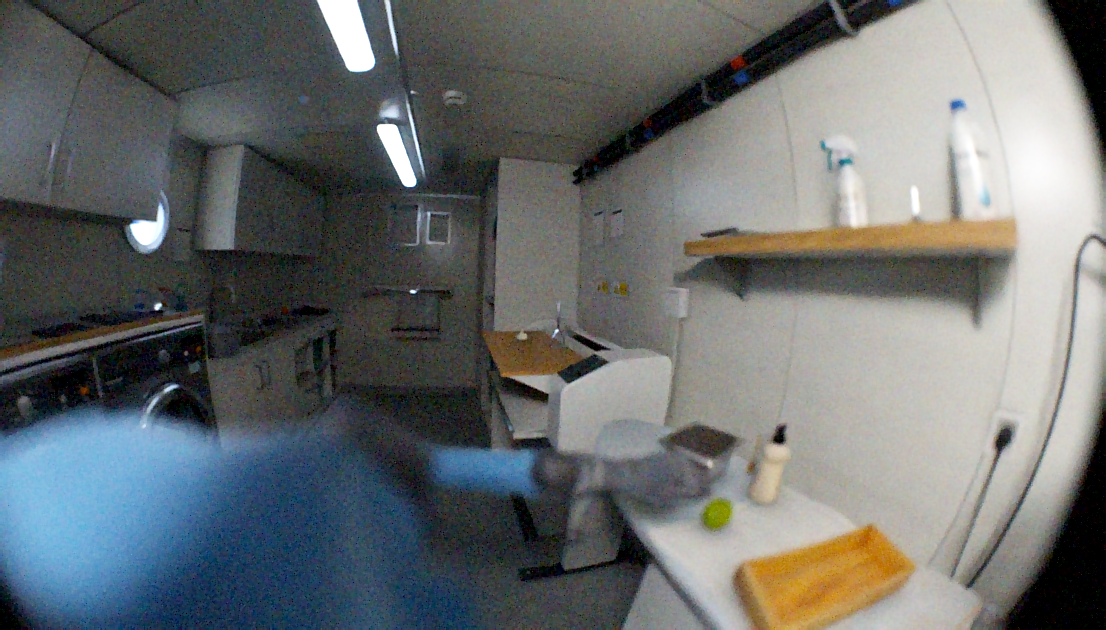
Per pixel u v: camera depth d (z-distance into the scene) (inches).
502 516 64.44
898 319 16.23
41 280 17.88
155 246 47.73
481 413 123.29
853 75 17.55
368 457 7.05
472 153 84.84
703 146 42.61
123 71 21.82
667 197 52.54
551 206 89.76
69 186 17.74
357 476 5.88
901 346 15.67
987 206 6.06
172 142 48.56
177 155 51.36
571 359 56.99
